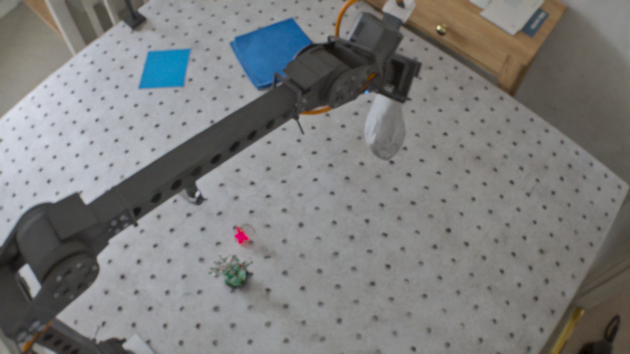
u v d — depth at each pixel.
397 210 1.039
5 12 2.433
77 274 0.403
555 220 1.024
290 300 0.941
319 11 1.344
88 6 1.988
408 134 1.136
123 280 0.953
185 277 0.973
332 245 0.999
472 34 1.252
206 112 1.166
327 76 0.582
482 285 0.953
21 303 0.392
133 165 1.092
